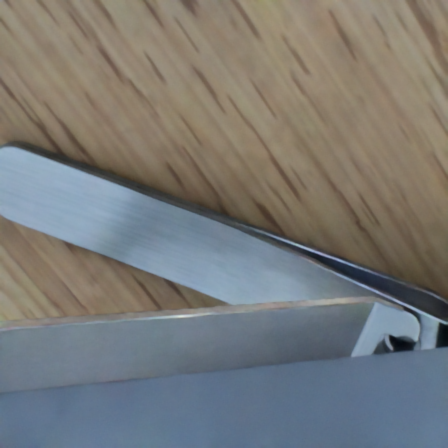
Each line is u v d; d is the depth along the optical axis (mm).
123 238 113
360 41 97
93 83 108
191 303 122
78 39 106
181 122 108
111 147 112
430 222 107
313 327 96
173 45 103
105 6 103
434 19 94
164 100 107
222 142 108
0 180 114
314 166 107
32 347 76
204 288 114
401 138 102
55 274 126
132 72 106
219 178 111
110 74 107
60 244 123
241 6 98
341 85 100
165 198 110
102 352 81
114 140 112
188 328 85
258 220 112
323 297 106
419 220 107
